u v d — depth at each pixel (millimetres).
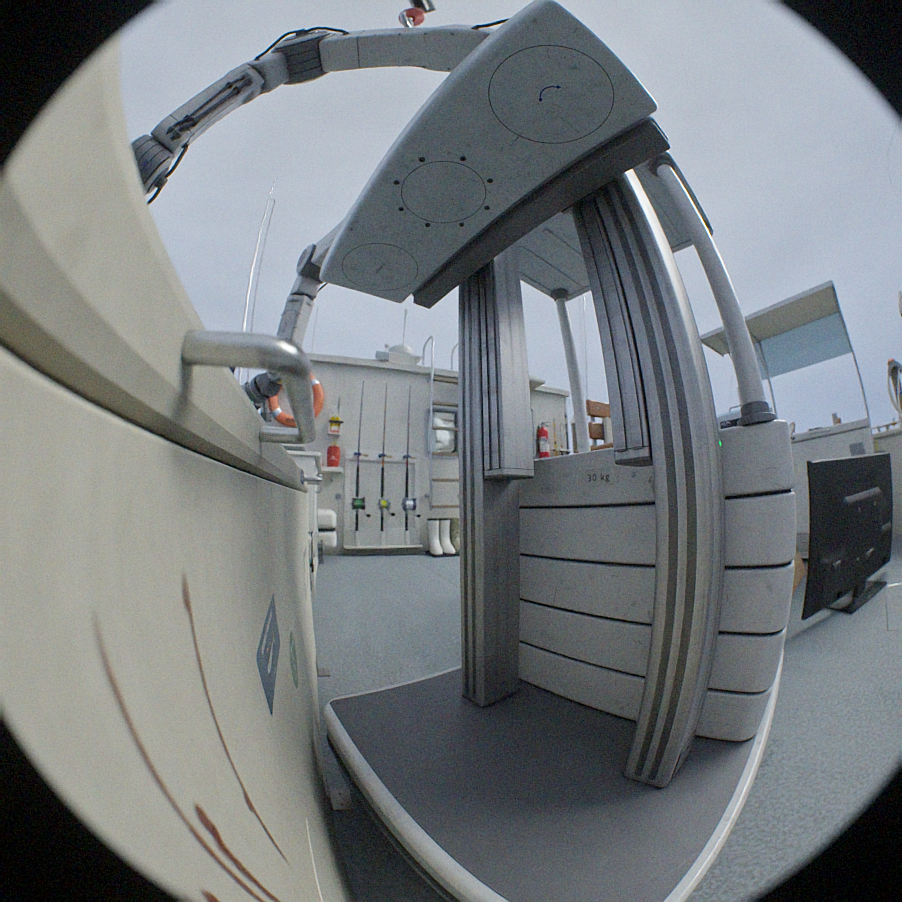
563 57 144
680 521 244
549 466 507
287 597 372
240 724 99
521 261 740
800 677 401
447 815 182
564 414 4548
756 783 181
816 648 473
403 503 3229
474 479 475
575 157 270
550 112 213
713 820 92
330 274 481
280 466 327
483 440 478
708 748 204
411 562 2839
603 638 386
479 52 150
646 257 281
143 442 62
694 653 205
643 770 196
